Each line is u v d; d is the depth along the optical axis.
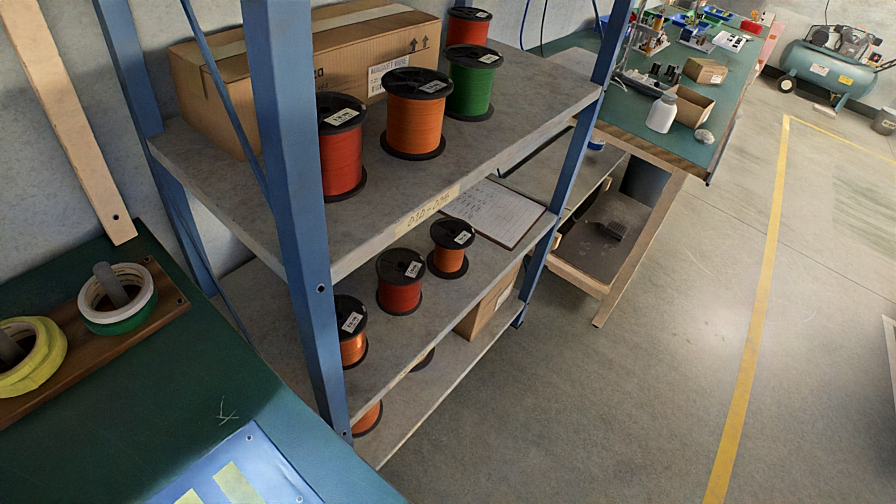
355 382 0.757
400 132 0.590
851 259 2.097
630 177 2.103
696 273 1.856
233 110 0.351
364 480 0.430
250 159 0.366
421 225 1.087
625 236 1.814
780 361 1.529
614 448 1.230
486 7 1.205
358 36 0.638
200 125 0.592
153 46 0.574
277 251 0.453
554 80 0.908
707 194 2.374
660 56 1.724
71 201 0.579
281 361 0.767
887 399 1.433
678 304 1.702
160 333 0.522
